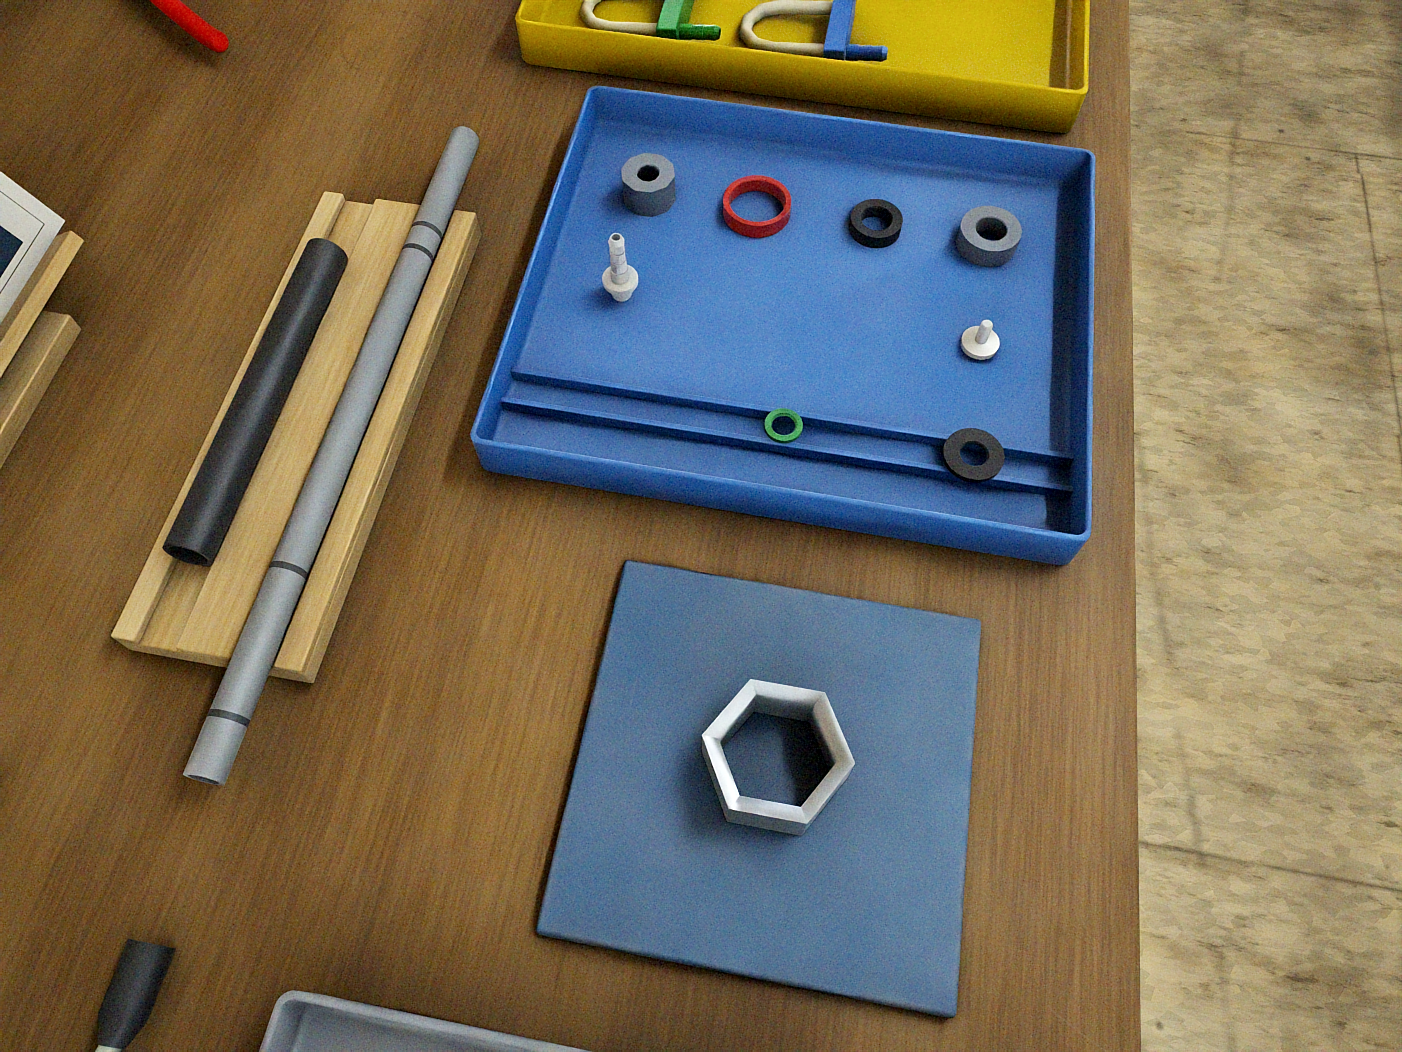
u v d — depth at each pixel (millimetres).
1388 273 1643
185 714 434
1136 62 1872
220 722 405
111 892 401
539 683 441
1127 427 501
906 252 548
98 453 494
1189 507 1446
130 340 525
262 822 414
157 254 551
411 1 648
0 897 400
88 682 441
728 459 488
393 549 470
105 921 396
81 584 462
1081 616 456
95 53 625
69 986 386
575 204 563
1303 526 1433
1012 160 563
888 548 471
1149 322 1597
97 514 478
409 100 606
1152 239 1676
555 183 539
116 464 491
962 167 573
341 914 398
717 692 431
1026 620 455
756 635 443
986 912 398
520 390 506
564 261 544
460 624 453
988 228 551
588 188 569
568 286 537
